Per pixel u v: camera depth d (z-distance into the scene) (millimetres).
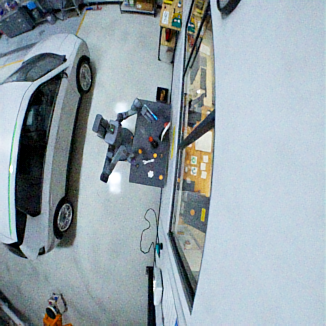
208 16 766
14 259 2093
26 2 1600
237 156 357
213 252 418
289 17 136
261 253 213
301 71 138
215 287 355
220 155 466
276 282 156
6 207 973
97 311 2320
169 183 1689
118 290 2419
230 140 403
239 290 248
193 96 2025
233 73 387
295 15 121
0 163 958
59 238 1896
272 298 153
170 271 1018
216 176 482
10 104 1015
